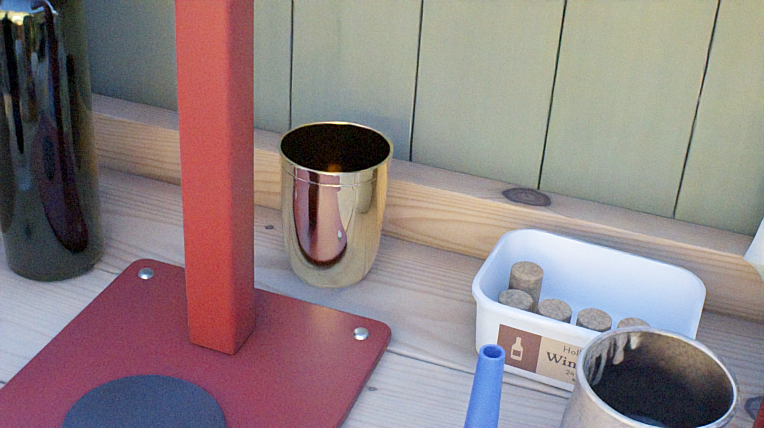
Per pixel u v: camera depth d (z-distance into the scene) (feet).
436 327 2.213
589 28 2.236
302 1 2.473
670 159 2.299
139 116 2.719
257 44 2.575
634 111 2.281
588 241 2.346
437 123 2.485
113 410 1.865
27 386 1.927
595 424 1.615
